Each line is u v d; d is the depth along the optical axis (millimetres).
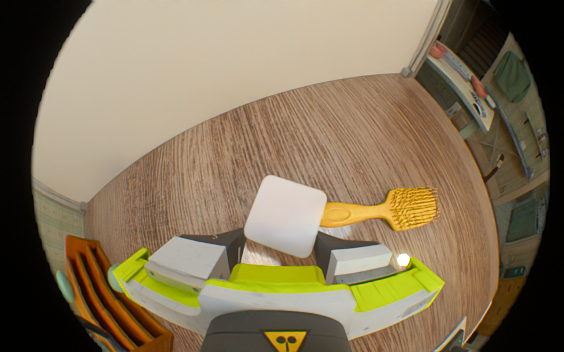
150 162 239
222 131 260
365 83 315
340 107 279
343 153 240
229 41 161
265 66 226
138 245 175
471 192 203
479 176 217
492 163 889
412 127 266
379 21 182
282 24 165
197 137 257
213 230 195
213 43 152
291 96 290
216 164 235
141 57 104
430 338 86
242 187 220
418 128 266
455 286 129
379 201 209
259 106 281
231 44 167
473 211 185
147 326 98
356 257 72
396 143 249
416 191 205
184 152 245
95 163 156
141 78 129
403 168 229
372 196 212
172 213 202
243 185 221
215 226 198
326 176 226
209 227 197
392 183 219
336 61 265
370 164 232
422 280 51
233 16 129
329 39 212
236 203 211
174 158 241
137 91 140
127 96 132
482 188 203
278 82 269
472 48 915
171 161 239
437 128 270
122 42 65
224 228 197
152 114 190
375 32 209
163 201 210
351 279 65
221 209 207
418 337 99
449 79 361
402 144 248
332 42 219
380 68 317
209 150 245
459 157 239
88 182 163
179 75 167
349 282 63
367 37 220
